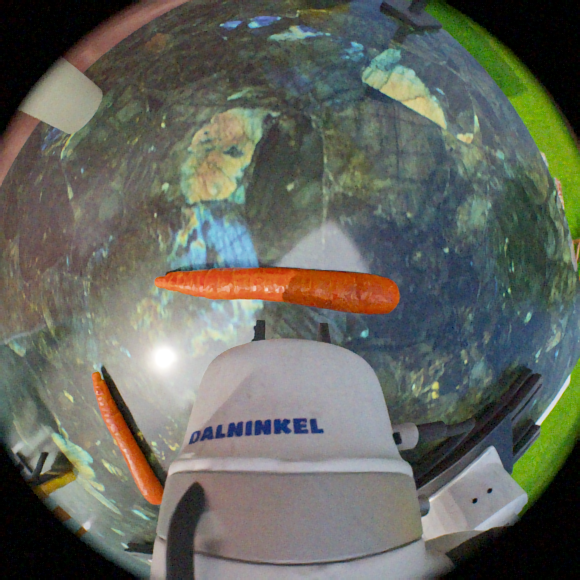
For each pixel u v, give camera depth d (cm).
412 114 16.2
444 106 16.0
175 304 17.7
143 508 21.0
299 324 18.1
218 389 7.6
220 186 16.8
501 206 17.2
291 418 6.3
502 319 18.5
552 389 20.4
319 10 14.3
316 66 15.6
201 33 14.6
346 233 17.4
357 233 17.4
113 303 17.6
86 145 15.8
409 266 17.7
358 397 7.4
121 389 18.6
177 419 18.9
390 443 6.4
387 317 18.2
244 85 15.7
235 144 16.4
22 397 18.9
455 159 16.7
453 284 18.0
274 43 15.1
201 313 17.9
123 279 17.4
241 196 16.9
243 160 16.6
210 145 16.4
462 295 18.1
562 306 18.7
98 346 18.1
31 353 18.1
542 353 19.3
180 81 15.4
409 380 18.9
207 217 17.1
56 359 18.2
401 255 17.6
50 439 19.8
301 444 5.6
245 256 17.4
